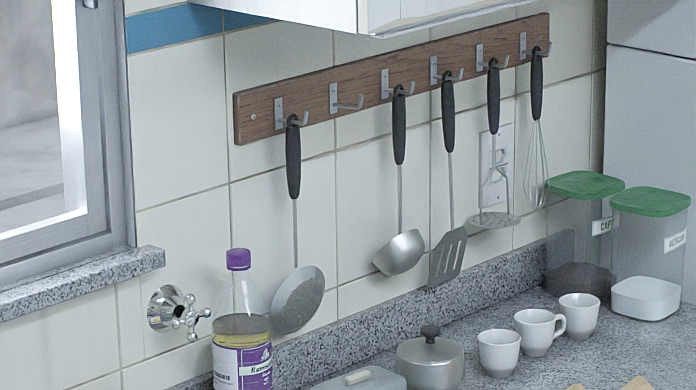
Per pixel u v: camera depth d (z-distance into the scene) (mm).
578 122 2853
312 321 2509
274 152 2376
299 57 2367
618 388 2464
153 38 2179
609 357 2568
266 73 2330
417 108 2562
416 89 2533
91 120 2173
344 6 2010
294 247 2389
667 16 2678
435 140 2607
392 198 2569
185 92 2237
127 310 2255
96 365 2239
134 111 2185
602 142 2914
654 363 2542
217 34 2255
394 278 2615
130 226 2242
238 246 2369
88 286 2158
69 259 2193
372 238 2558
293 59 2360
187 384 2347
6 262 2139
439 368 2403
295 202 2367
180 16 2201
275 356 2448
